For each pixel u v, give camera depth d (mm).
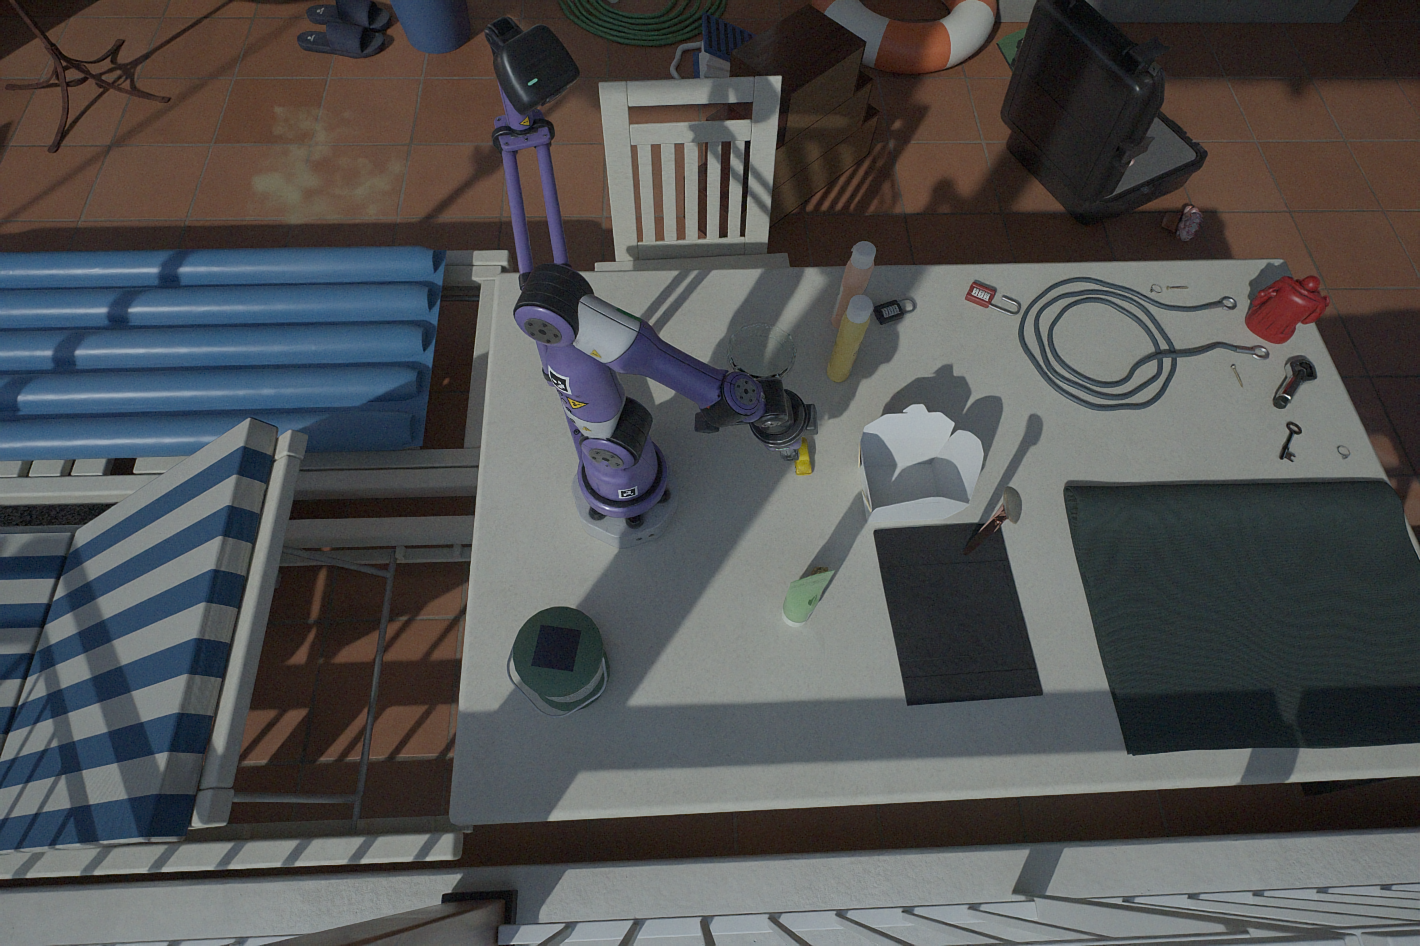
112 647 1135
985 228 2336
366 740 1407
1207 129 2551
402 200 2317
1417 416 2091
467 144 2424
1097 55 1902
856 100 2160
